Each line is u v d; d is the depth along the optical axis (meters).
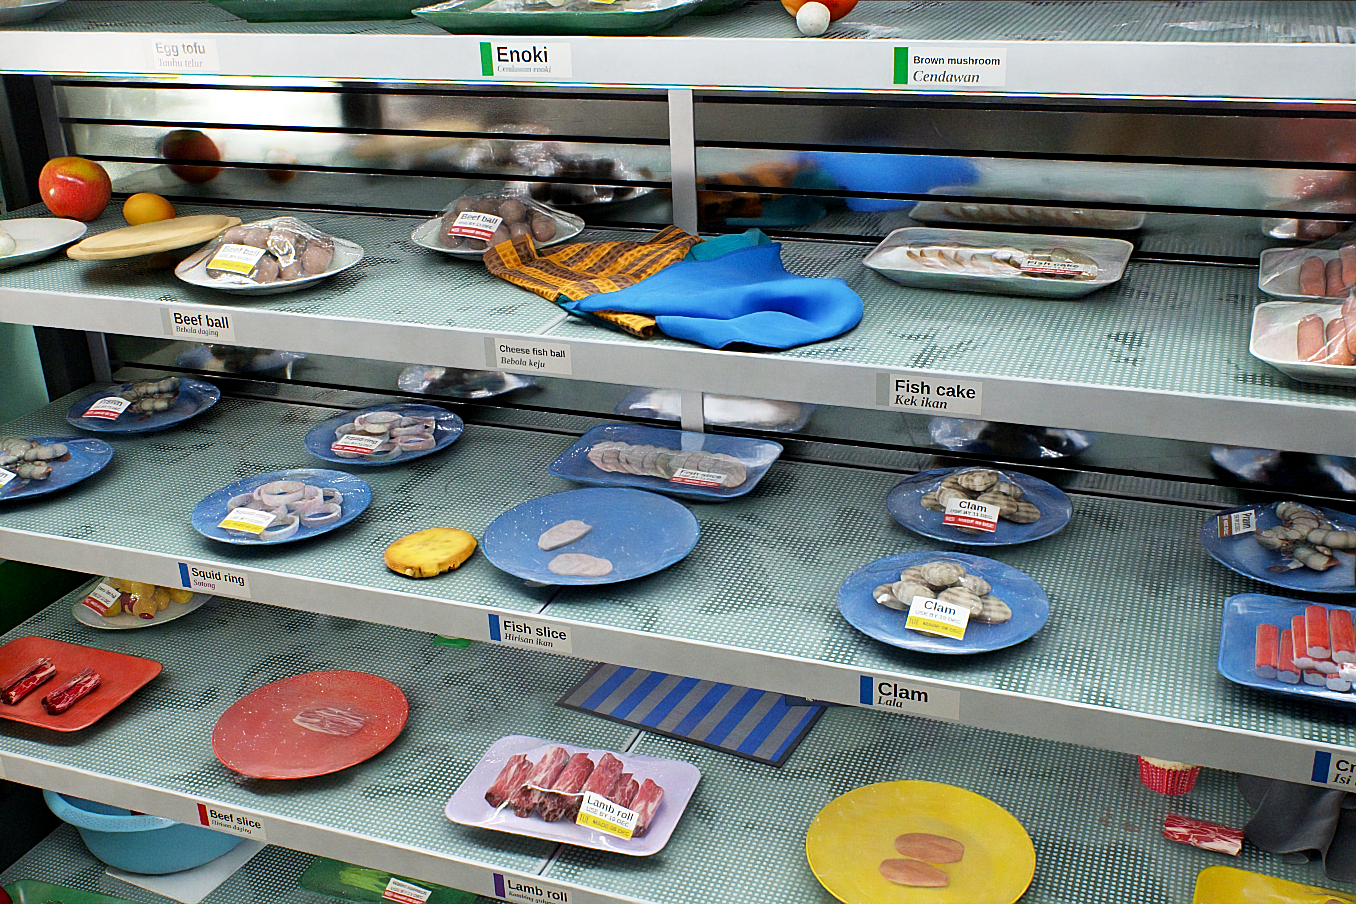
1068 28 1.186
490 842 1.474
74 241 1.686
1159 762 1.490
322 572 1.452
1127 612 1.318
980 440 1.580
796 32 1.229
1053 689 1.205
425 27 1.373
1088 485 1.555
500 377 1.778
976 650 1.225
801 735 1.624
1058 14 1.277
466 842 1.475
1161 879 1.384
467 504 1.591
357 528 1.545
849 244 1.551
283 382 1.989
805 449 1.662
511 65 1.224
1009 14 1.291
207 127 1.875
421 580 1.428
